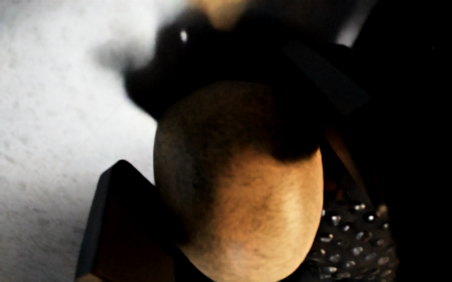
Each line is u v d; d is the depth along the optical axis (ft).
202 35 0.277
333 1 0.262
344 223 0.292
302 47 0.204
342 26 0.277
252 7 0.264
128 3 0.253
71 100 0.304
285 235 0.198
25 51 0.266
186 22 0.269
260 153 0.189
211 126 0.197
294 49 0.209
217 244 0.198
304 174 0.201
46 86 0.292
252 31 0.278
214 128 0.196
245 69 0.300
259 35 0.280
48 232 0.427
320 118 0.182
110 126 0.326
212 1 0.259
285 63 0.201
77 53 0.276
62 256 0.465
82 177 0.365
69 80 0.291
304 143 0.204
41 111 0.308
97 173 0.363
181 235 0.216
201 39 0.279
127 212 0.227
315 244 0.314
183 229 0.211
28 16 0.246
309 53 0.192
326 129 0.188
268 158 0.190
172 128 0.216
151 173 0.367
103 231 0.191
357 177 0.169
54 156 0.344
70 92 0.299
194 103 0.214
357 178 0.173
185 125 0.207
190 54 0.287
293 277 0.391
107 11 0.255
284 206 0.193
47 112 0.309
